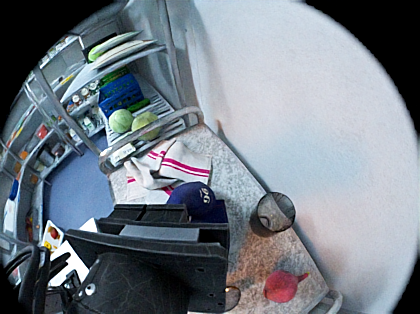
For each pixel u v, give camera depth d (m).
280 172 0.366
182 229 0.070
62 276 0.336
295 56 0.139
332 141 0.183
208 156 0.431
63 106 0.283
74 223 1.276
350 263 0.230
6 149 0.498
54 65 0.589
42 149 1.210
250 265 0.314
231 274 0.310
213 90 0.414
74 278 0.328
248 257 0.322
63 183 1.520
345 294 0.259
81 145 1.773
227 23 0.171
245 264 0.316
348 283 0.244
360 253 0.195
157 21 0.324
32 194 1.272
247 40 0.181
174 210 0.090
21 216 0.951
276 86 0.218
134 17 0.414
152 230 0.070
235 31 0.180
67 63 0.738
